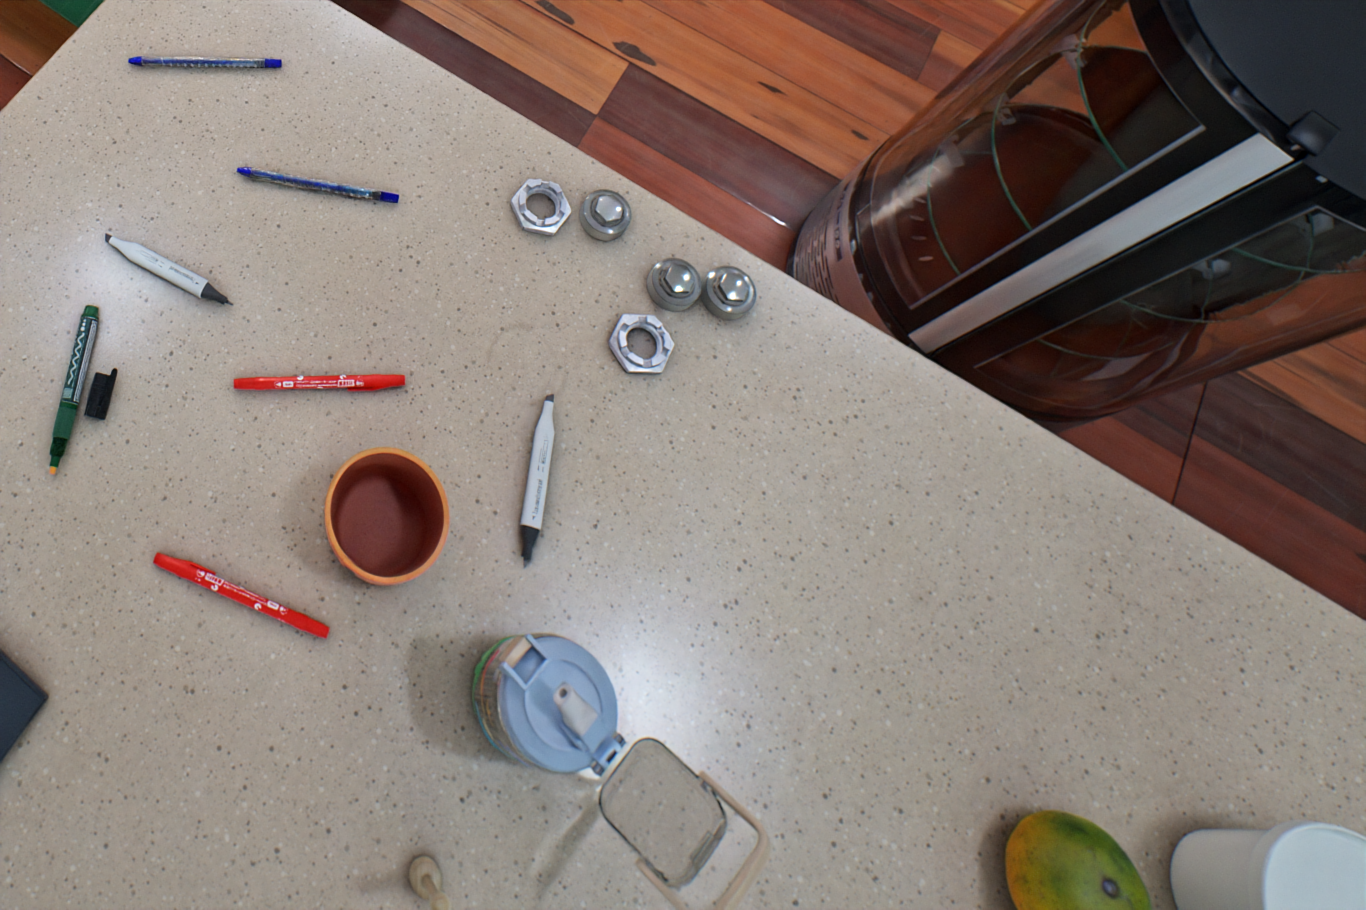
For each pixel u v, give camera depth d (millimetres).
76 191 996
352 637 811
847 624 810
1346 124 949
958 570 828
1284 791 755
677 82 2049
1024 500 852
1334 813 748
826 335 920
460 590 825
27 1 2162
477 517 851
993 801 754
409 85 1047
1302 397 1742
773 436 879
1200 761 764
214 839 750
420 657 803
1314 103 959
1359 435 1712
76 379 895
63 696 794
